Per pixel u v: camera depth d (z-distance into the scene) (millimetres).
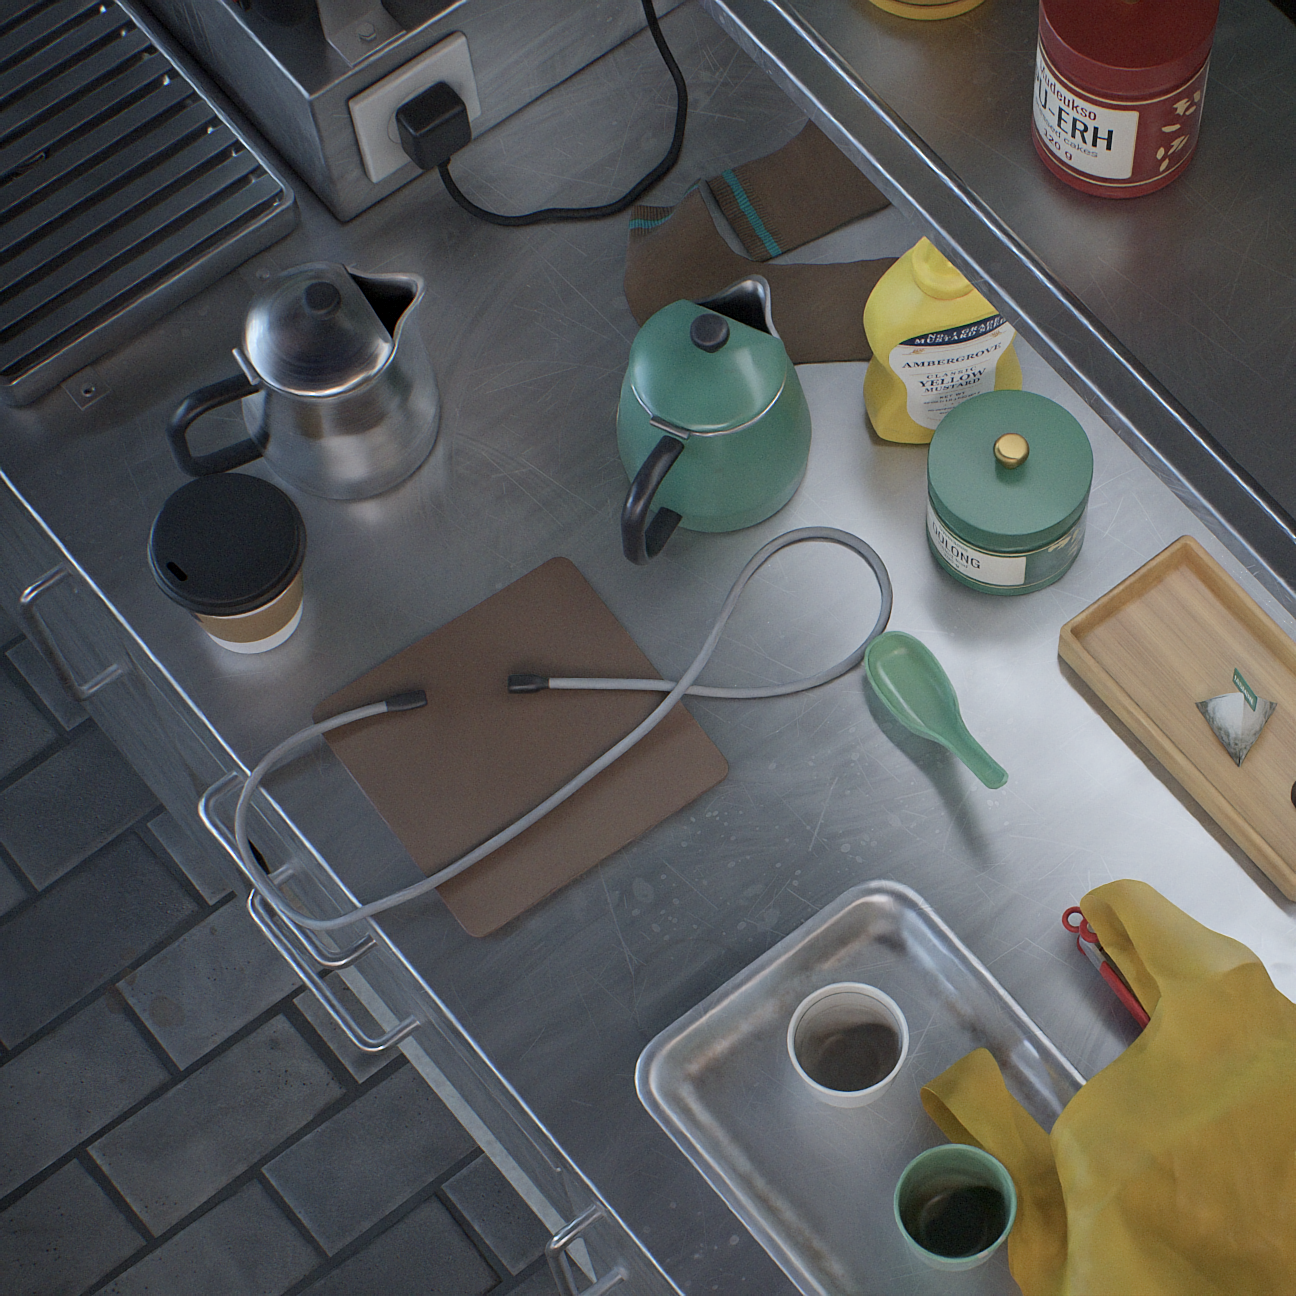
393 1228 2743
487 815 1939
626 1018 1899
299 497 2019
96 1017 2804
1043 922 1933
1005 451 1936
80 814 2873
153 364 2050
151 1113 2772
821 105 1648
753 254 2095
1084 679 1988
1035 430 1964
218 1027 2804
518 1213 2752
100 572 1994
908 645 1989
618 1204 1857
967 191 1592
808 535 2018
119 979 2819
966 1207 1855
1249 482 1537
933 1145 1877
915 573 2017
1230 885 1947
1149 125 1576
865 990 1852
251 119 2111
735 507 1987
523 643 1982
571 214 2098
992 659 1996
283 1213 2746
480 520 2018
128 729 2558
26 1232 2729
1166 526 2036
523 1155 2180
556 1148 1871
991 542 1948
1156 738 1951
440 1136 2776
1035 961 1923
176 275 2038
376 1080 2795
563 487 2029
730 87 2146
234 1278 2722
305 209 2097
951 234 1621
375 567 2003
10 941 2827
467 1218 2752
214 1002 2812
